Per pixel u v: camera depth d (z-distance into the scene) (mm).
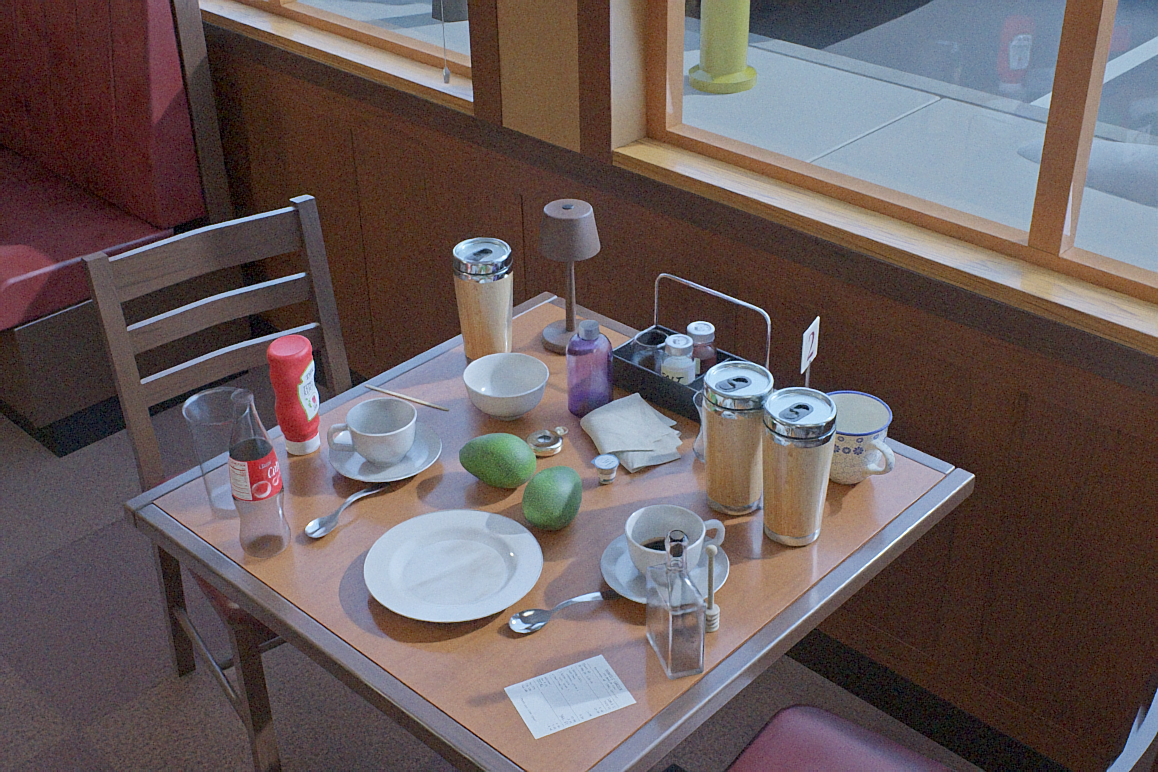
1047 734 2216
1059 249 1969
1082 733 2168
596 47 2329
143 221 3216
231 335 3403
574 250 1967
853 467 1726
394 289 3051
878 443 1702
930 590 2277
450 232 2825
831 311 2192
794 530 1641
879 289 2106
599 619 1555
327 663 1522
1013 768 2293
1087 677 2118
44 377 3074
